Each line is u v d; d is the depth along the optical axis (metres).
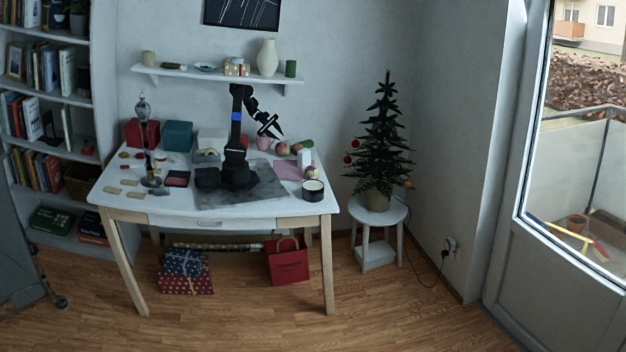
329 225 1.246
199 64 1.468
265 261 1.471
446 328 1.273
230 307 1.044
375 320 1.260
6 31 0.735
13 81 0.703
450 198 1.702
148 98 1.341
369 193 1.712
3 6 0.663
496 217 1.537
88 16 1.045
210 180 1.102
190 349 0.671
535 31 1.477
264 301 1.179
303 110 1.823
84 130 1.071
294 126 1.794
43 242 0.611
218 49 1.564
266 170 1.371
